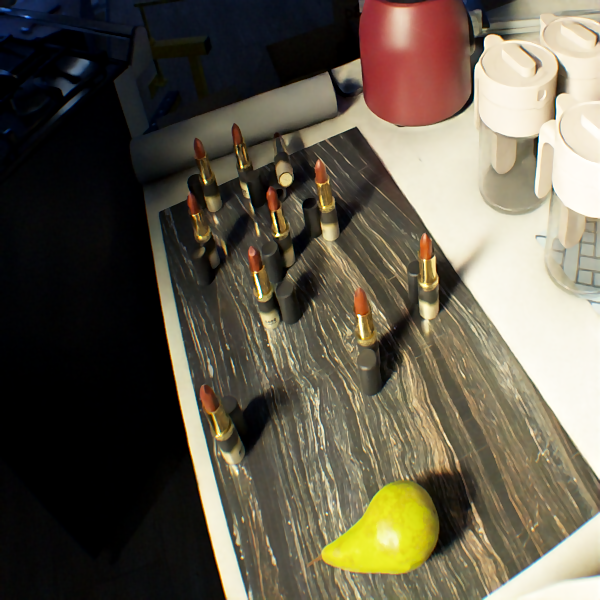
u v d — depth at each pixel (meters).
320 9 2.956
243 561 0.416
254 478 0.469
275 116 0.790
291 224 0.691
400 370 0.534
